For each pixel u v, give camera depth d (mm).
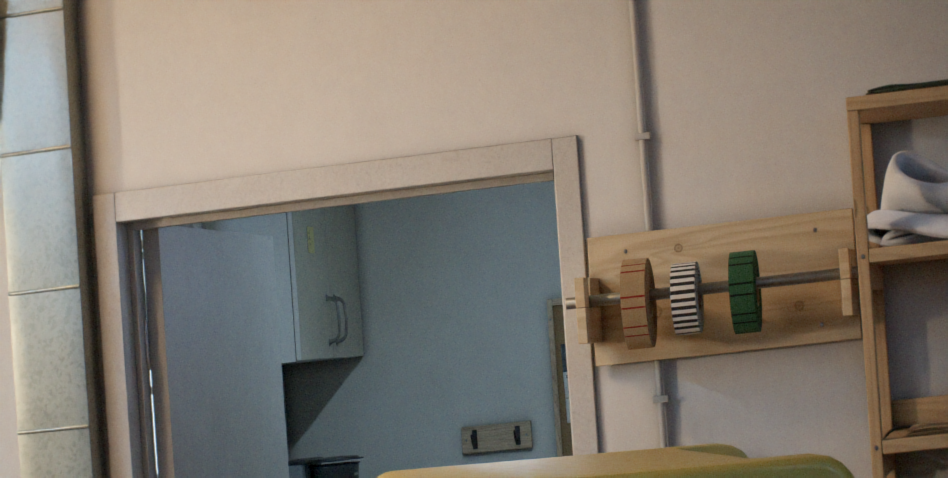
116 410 5578
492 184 5471
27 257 5546
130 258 5648
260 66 5530
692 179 5320
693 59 5323
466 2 5432
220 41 5551
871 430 4833
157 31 5584
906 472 5213
